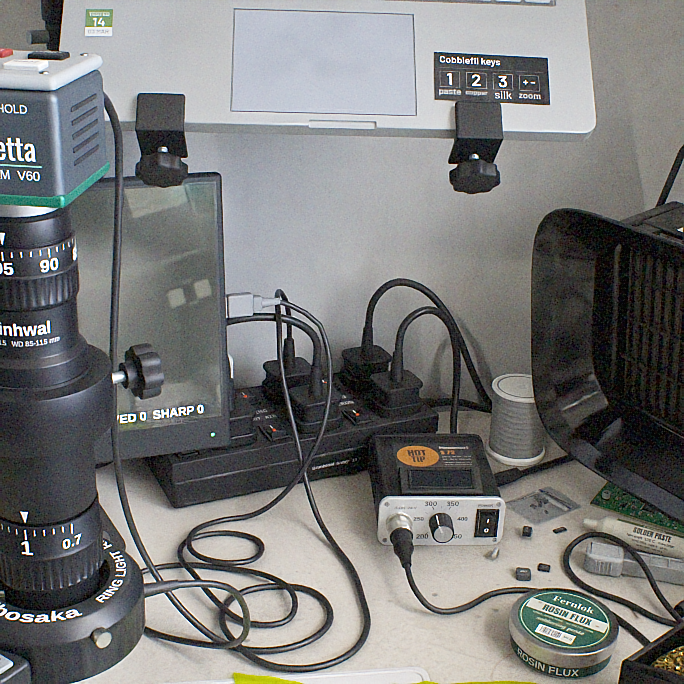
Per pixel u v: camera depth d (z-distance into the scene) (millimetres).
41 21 835
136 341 740
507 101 644
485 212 951
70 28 641
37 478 489
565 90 650
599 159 947
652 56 916
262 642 682
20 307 458
